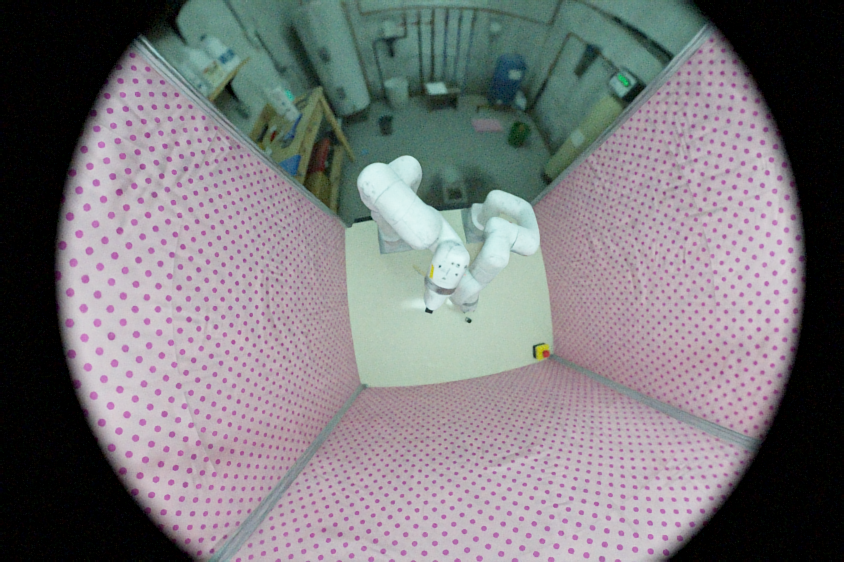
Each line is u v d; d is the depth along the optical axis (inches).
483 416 17.95
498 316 30.88
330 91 49.94
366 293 31.66
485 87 68.87
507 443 12.54
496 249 15.68
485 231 18.13
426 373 29.51
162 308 3.60
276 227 14.97
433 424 17.80
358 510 6.07
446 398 23.71
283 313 14.94
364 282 31.94
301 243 19.42
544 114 61.57
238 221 10.06
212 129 5.73
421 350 30.15
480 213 27.45
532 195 64.93
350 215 64.03
